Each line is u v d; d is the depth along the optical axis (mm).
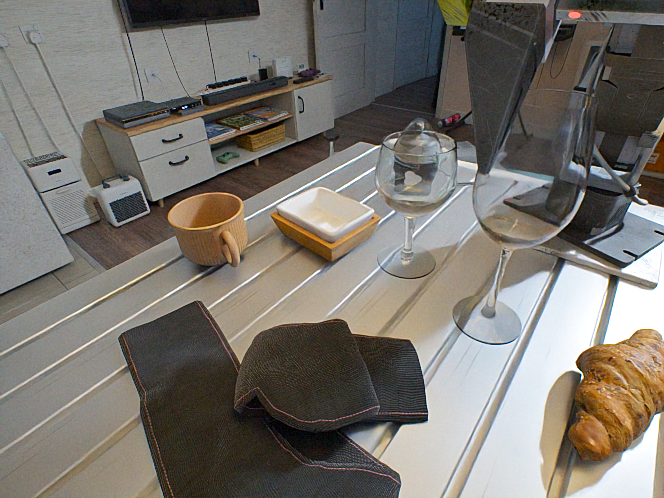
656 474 278
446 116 3540
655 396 277
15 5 1779
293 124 2874
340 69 3477
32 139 2012
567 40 2699
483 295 440
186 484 261
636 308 400
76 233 2071
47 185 1904
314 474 257
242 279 458
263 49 2931
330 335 322
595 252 463
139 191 2112
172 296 445
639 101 352
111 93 2225
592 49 2417
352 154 780
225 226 437
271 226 556
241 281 455
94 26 2044
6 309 1589
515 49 136
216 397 318
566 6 145
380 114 3759
